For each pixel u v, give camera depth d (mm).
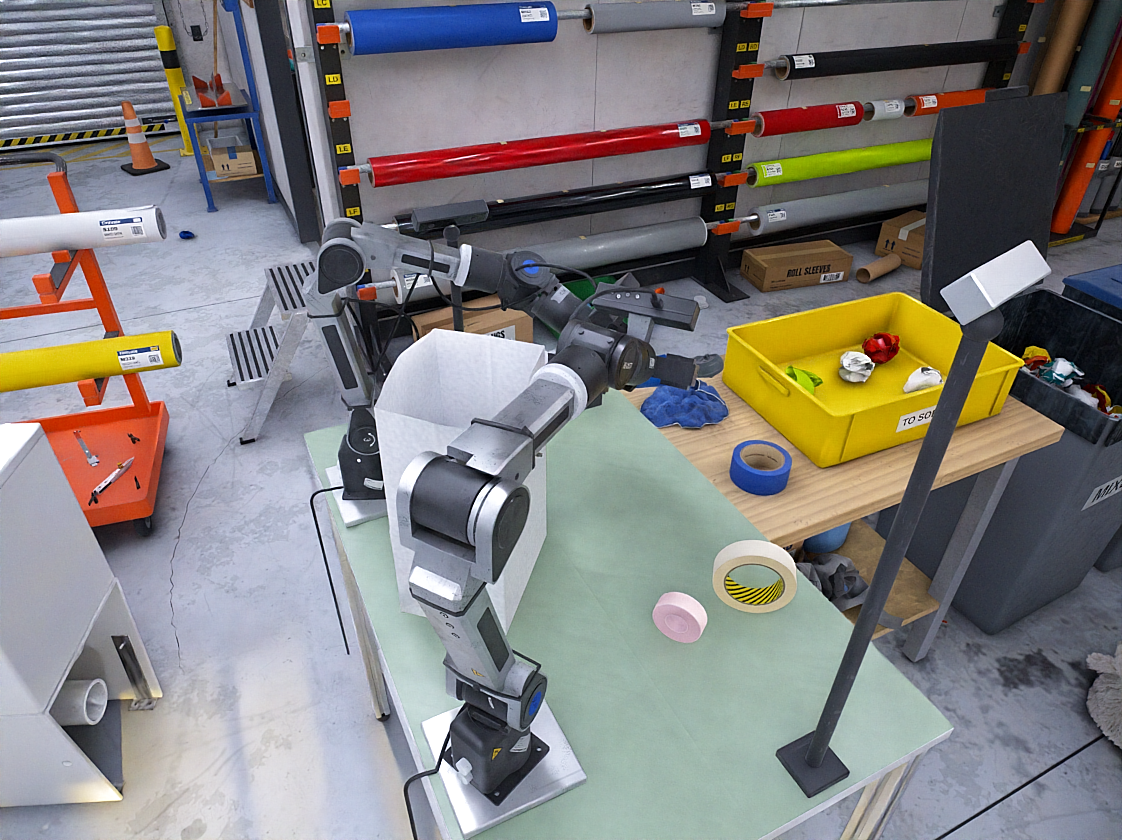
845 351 1795
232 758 1788
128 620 1782
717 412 1559
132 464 2466
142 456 2501
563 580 1103
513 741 813
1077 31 3843
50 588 1475
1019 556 1943
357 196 2894
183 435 2822
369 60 2773
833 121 3618
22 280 3885
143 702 1902
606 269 3681
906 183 4130
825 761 867
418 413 1024
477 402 1064
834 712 797
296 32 2738
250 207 4779
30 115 5634
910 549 2284
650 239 3509
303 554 2334
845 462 1457
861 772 869
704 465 1444
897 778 970
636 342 783
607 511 1225
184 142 5663
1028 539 1904
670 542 1170
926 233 1908
